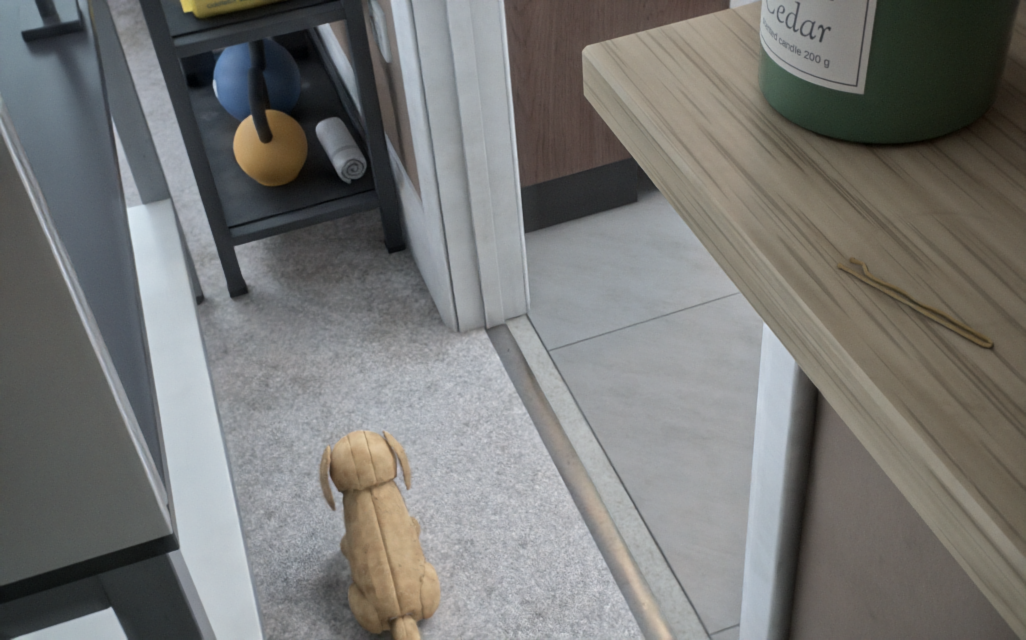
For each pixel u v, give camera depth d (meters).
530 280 2.187
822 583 0.883
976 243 0.383
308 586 1.724
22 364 0.660
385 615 1.602
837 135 0.425
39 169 1.102
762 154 0.427
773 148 0.430
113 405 0.697
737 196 0.411
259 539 1.794
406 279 2.217
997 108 0.436
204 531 1.508
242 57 2.302
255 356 2.093
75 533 0.748
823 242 0.389
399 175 2.195
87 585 0.802
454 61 1.753
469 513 1.799
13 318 0.641
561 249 2.246
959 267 0.375
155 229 1.987
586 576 1.699
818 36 0.406
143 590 0.822
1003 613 0.308
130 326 0.931
